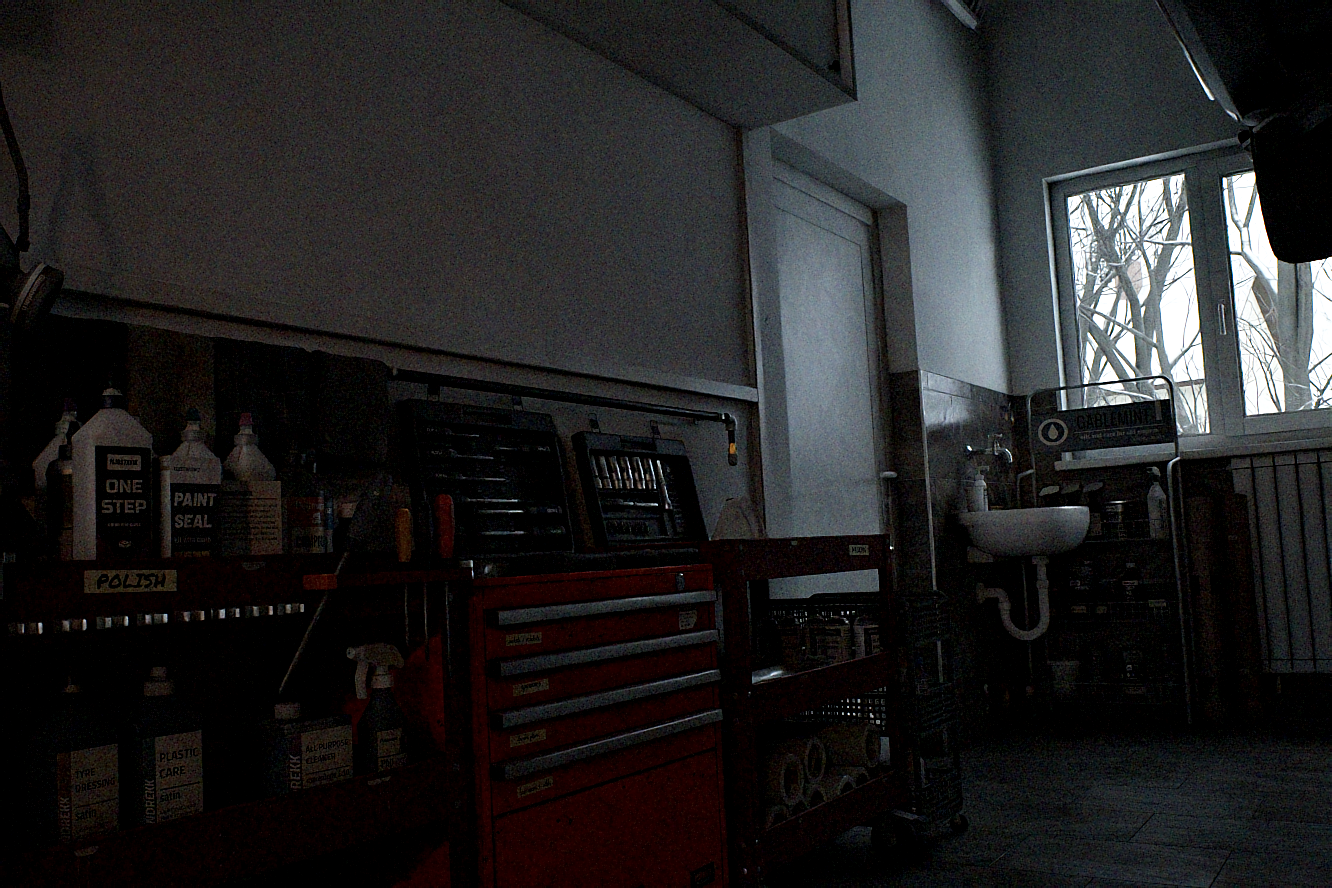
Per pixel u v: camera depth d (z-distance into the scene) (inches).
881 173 169.26
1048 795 138.54
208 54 74.88
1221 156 197.72
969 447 187.39
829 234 164.74
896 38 179.97
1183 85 197.86
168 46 72.43
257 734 65.40
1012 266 213.58
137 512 50.99
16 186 63.57
